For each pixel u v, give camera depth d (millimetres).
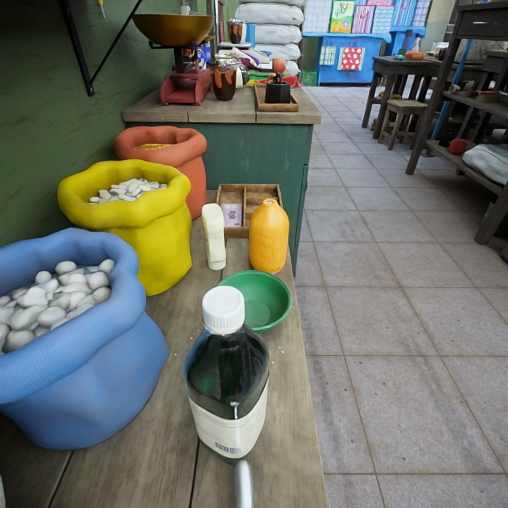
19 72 503
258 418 334
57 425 343
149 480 362
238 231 766
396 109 3055
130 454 384
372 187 2470
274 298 587
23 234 514
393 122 4189
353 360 1182
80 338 275
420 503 827
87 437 378
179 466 374
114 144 740
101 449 388
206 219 580
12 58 489
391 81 3174
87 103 709
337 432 970
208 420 307
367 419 1004
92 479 362
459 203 2262
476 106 1934
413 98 3276
